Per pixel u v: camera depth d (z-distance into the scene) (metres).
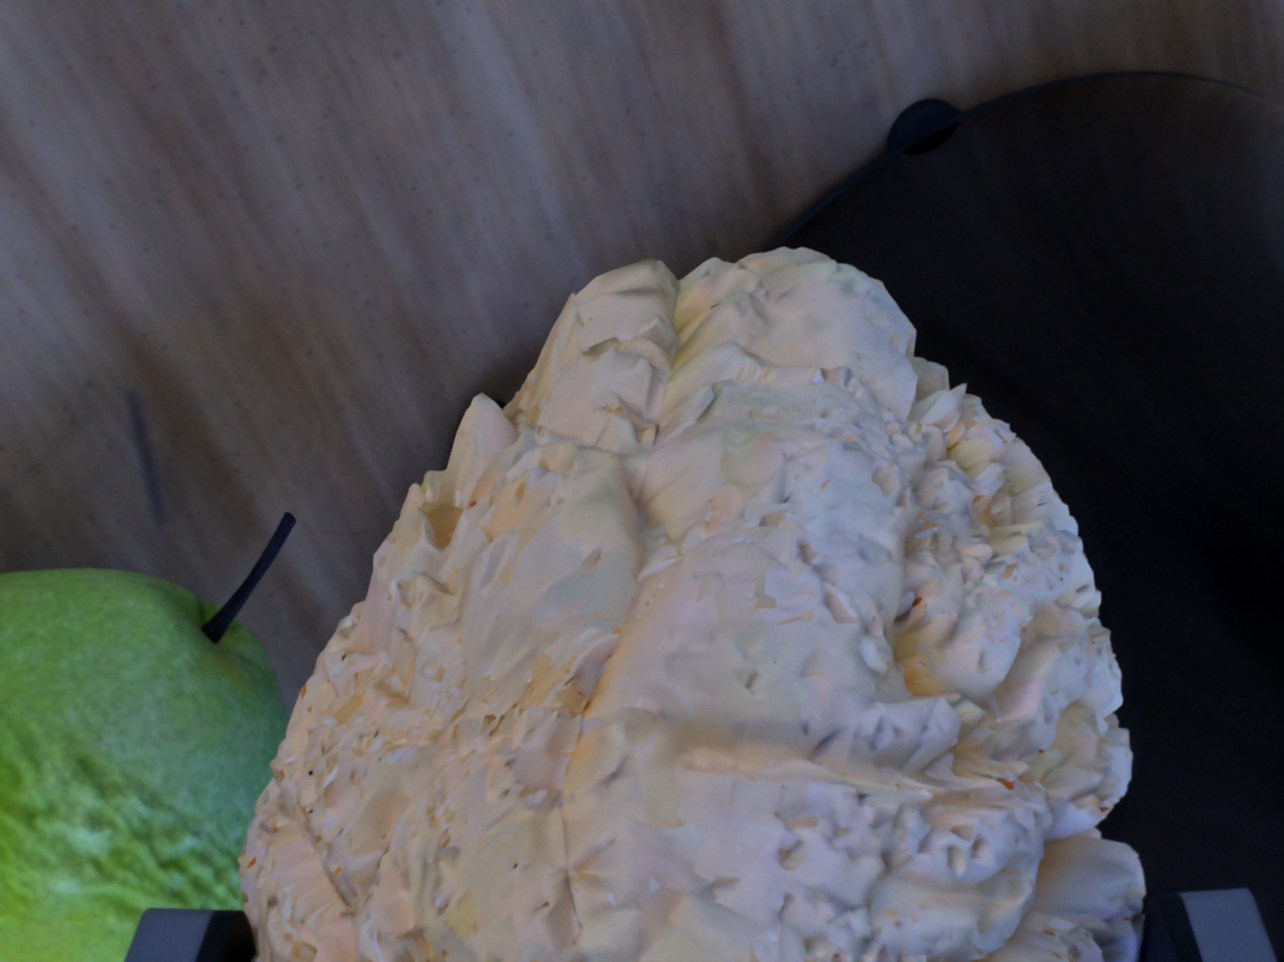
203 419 0.419
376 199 0.413
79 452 0.411
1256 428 0.349
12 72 0.370
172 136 0.389
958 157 0.443
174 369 0.412
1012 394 0.384
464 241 0.426
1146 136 0.435
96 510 0.418
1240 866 0.301
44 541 0.416
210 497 0.428
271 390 0.423
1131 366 0.373
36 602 0.368
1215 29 0.481
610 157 0.431
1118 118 0.444
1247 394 0.356
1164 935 0.136
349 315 0.423
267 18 0.386
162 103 0.385
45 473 0.410
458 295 0.431
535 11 0.409
